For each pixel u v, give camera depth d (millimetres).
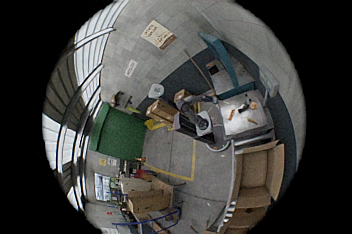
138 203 799
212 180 1231
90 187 1324
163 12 471
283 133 211
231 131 719
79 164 1369
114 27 514
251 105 590
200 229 584
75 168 805
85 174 1447
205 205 999
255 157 428
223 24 339
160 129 3345
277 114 297
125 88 2297
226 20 228
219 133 1338
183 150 2101
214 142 1286
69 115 640
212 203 938
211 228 278
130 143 3608
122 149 3234
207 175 1360
